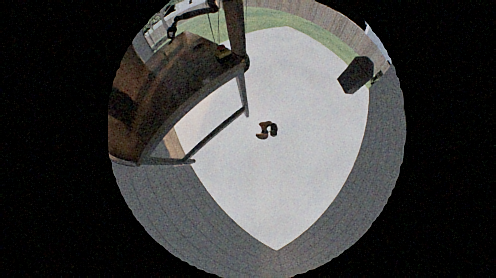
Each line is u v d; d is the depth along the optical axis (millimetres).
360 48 2007
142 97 352
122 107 197
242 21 653
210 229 414
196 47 453
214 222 512
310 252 285
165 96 340
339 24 1972
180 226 251
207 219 487
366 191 399
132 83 335
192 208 465
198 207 524
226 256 238
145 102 336
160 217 182
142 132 279
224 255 240
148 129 286
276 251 527
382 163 371
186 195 518
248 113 980
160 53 557
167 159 512
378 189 243
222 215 665
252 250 424
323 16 2301
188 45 504
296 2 2471
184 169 727
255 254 380
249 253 368
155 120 301
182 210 373
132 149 243
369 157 651
